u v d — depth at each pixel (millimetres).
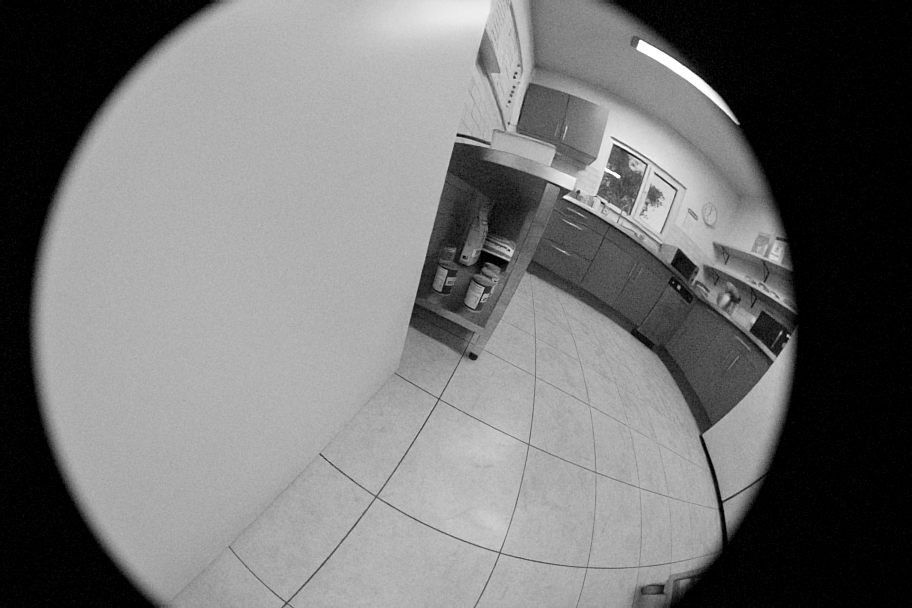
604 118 699
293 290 146
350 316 241
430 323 786
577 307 1475
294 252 130
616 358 926
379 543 224
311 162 98
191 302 72
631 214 1234
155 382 56
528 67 680
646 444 412
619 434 464
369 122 110
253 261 102
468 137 386
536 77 874
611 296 1409
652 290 1096
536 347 811
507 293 498
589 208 1165
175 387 71
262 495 193
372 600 126
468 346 722
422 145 180
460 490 332
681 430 444
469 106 512
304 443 264
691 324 798
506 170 368
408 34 54
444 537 247
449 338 736
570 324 1122
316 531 215
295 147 82
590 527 222
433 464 375
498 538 243
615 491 288
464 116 534
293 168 91
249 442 151
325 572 154
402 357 615
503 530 257
